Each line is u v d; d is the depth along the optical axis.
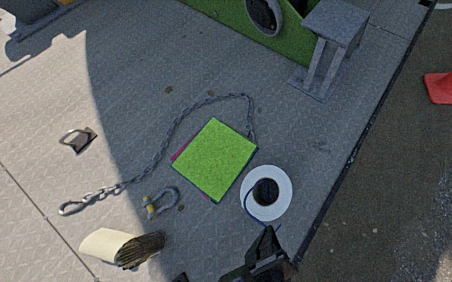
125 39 0.792
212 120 0.626
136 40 0.789
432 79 1.799
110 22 0.834
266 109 0.652
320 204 0.530
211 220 0.518
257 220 0.369
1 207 0.538
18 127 0.637
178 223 0.516
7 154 0.600
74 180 0.565
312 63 0.577
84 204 0.538
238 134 0.602
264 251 0.288
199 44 0.776
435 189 1.449
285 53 0.708
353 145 0.597
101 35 0.804
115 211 0.530
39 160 0.591
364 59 0.733
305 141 0.604
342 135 0.611
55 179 0.567
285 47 0.675
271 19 0.560
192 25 0.820
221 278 0.207
